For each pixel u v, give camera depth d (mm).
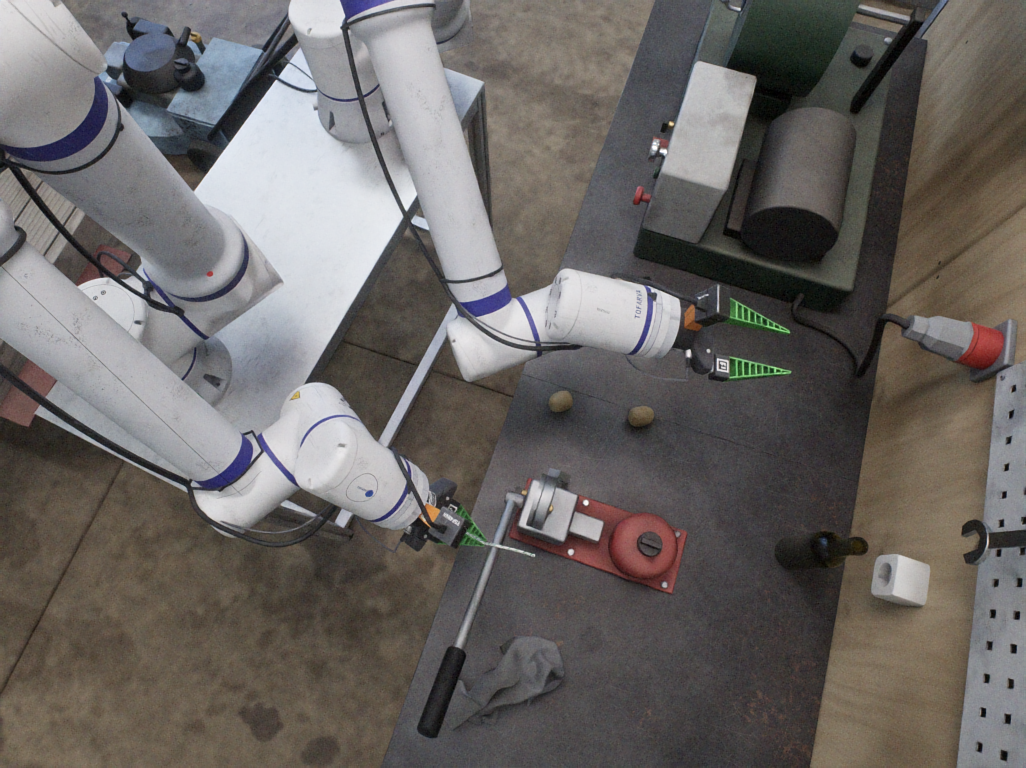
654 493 1197
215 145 2387
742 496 1194
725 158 1087
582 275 827
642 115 1487
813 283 1230
